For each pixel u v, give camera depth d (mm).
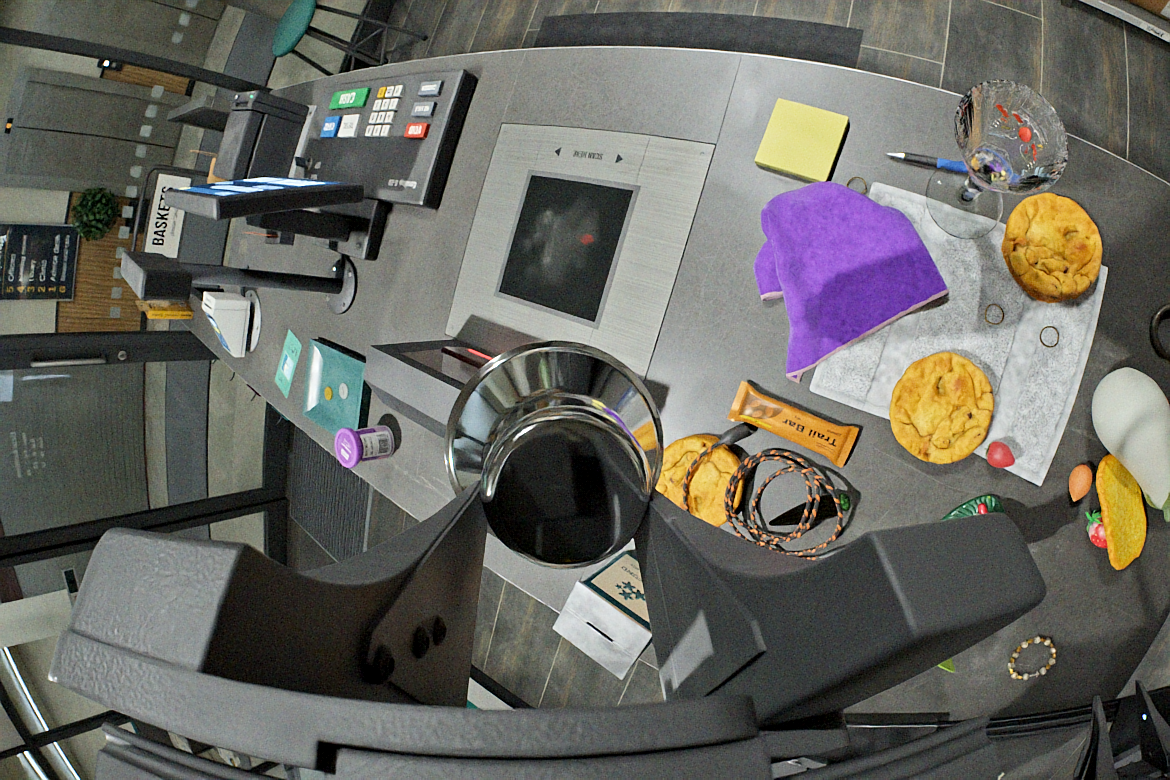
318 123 779
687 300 518
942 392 391
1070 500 347
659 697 1600
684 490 507
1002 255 363
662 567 111
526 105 595
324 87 827
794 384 473
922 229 397
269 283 665
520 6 1663
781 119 443
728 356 502
